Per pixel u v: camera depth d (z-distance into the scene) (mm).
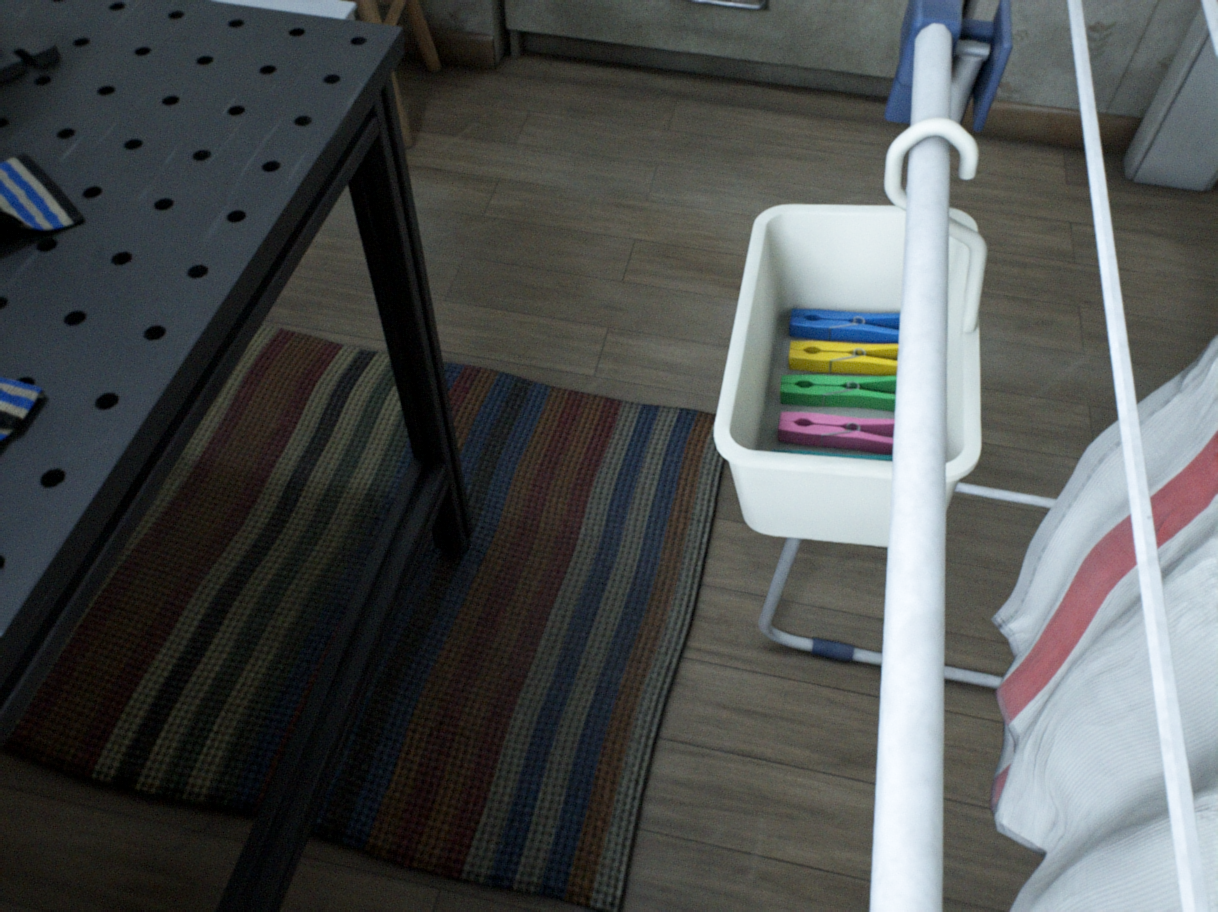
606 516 1361
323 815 1111
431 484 1128
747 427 489
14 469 513
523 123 1918
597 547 1331
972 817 1126
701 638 1257
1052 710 404
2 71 717
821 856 1098
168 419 557
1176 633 317
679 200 1782
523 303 1619
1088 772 385
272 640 1244
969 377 444
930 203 367
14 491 504
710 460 1417
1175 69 1687
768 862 1094
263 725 1174
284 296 1623
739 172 1833
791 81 1998
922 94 413
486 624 1260
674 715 1195
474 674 1219
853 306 569
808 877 1085
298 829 900
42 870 1082
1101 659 363
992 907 1069
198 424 608
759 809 1129
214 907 1061
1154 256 1704
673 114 1941
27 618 471
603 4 1901
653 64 2033
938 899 223
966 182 1821
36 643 505
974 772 1157
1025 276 1670
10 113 699
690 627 1263
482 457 1420
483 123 1916
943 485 292
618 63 2047
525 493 1384
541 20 1955
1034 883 423
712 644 1253
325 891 1071
